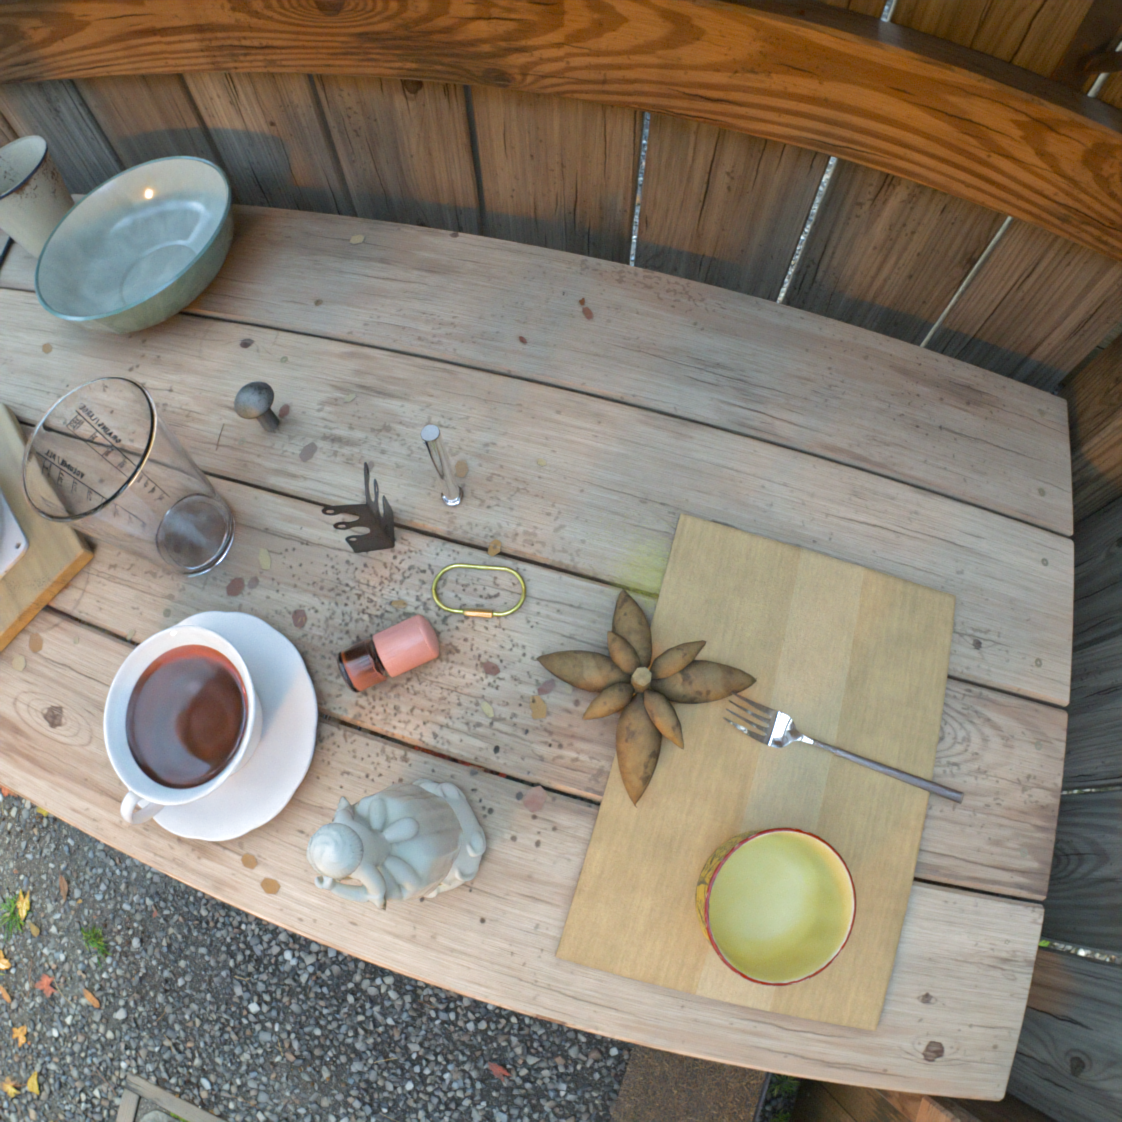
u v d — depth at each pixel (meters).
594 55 0.376
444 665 0.437
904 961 0.372
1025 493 0.479
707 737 0.417
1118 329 1.302
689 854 0.394
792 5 0.324
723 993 0.366
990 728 0.420
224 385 0.509
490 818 0.405
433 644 0.416
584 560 0.460
